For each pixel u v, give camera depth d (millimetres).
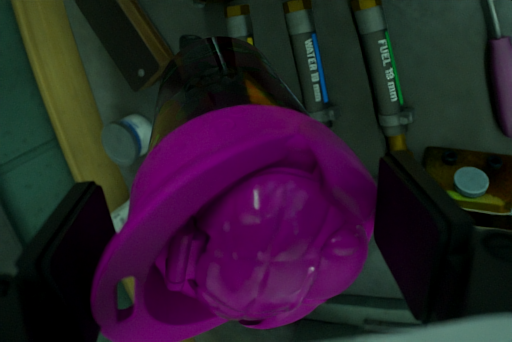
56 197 570
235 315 112
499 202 323
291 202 97
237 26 411
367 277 522
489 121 355
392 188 94
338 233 107
